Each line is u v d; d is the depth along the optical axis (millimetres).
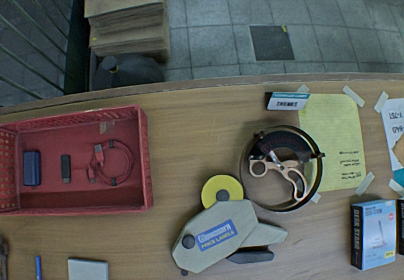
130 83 1038
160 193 431
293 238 421
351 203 432
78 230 417
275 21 1509
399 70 1484
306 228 424
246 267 412
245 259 391
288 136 421
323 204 431
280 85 466
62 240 412
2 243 392
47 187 424
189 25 1489
